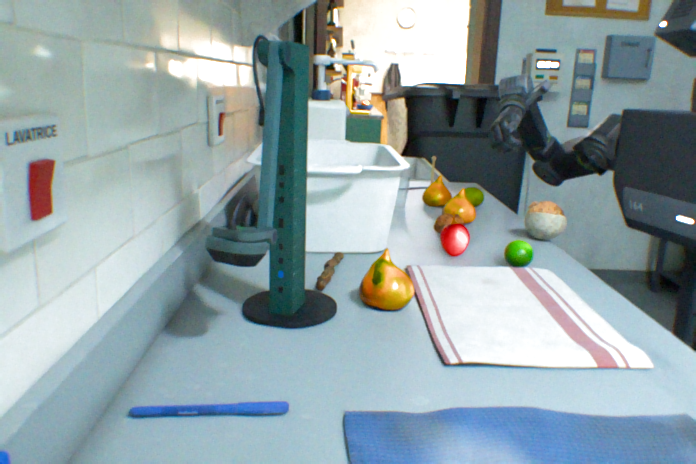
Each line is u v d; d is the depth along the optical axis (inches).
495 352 25.62
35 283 17.00
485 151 103.94
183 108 32.29
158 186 28.28
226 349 25.52
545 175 60.65
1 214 14.49
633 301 134.87
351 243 40.02
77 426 18.30
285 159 27.04
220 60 41.76
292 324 27.79
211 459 18.19
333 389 22.62
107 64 21.67
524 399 22.51
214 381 22.82
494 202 60.56
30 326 16.80
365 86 357.59
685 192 39.54
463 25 352.06
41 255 17.28
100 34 20.98
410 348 26.40
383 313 30.26
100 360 19.94
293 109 26.45
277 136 25.42
